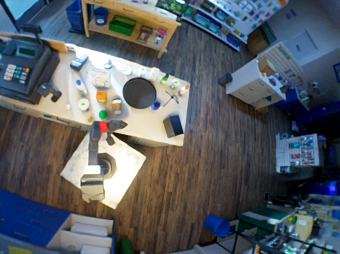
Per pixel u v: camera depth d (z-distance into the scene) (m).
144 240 1.490
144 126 0.979
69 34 1.656
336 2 0.863
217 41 3.211
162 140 1.012
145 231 1.534
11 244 0.358
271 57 1.942
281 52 1.768
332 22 1.461
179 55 2.481
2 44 0.554
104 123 0.621
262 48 3.590
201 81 2.546
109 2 1.223
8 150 1.011
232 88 2.613
